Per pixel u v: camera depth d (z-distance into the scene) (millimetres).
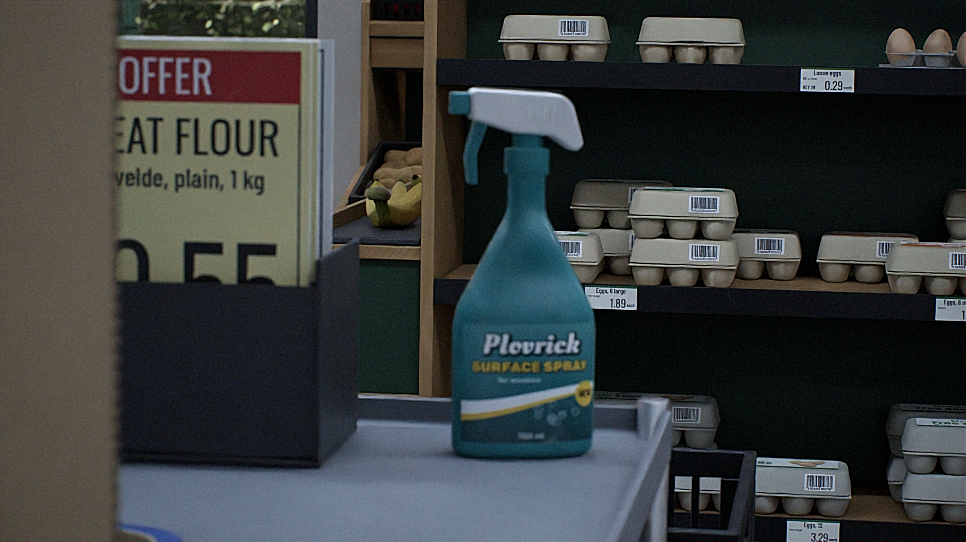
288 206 1718
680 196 3482
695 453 2415
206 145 1721
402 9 5878
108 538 891
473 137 1753
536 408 1761
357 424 1900
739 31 3496
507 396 1756
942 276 3434
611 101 3731
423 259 3516
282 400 1718
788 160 3700
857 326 3710
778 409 3741
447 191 3617
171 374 1725
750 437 3752
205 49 1713
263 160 1717
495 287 1755
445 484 1668
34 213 797
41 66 799
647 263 3547
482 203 3777
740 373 3744
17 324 784
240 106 1715
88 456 863
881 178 3682
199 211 1726
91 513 869
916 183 3675
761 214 3714
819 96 3683
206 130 1719
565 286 1765
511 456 1763
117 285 892
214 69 1714
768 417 3745
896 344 3704
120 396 1731
